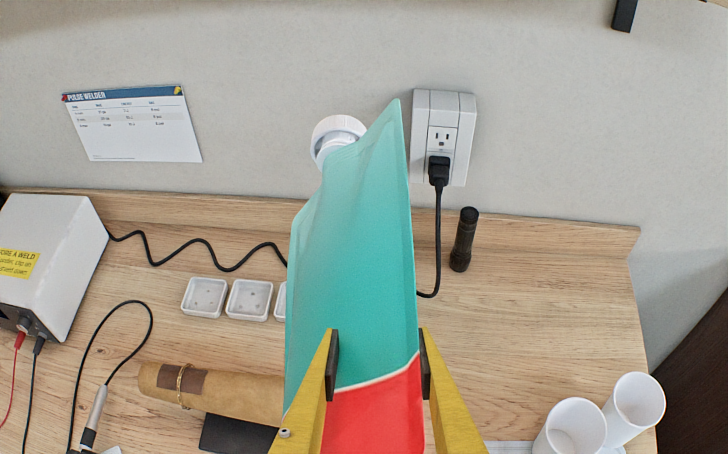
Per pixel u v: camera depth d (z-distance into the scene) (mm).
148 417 623
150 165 754
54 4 525
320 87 615
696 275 803
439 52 556
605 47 509
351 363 173
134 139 707
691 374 916
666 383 1029
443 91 594
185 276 774
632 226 731
